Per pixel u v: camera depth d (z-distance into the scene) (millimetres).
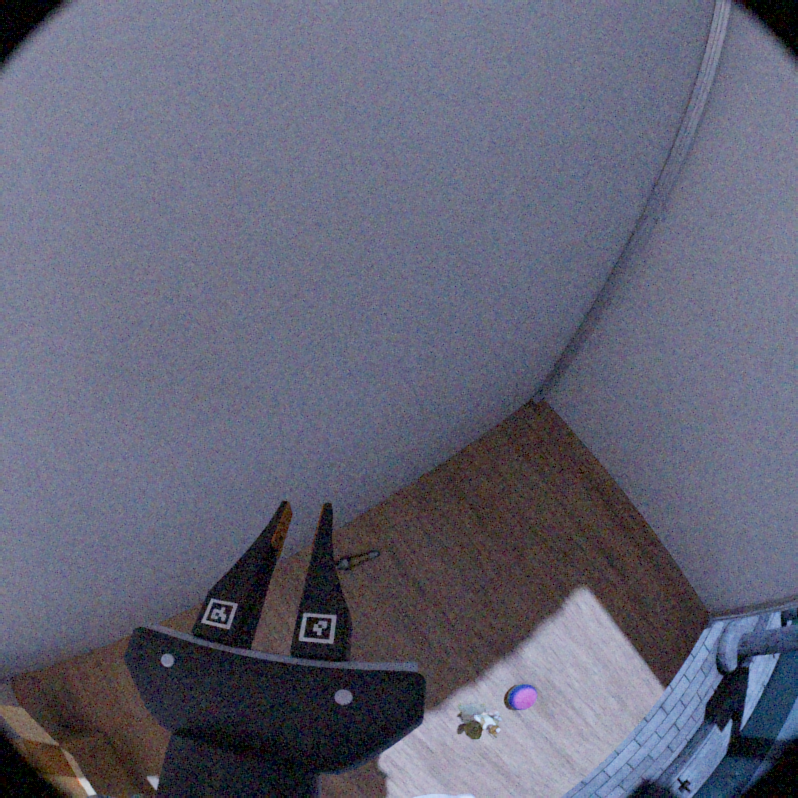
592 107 137
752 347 266
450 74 92
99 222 65
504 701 383
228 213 97
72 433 106
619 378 512
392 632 454
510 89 109
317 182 109
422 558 527
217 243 103
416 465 521
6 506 85
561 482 612
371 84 84
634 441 532
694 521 443
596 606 473
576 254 294
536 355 473
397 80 86
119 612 274
